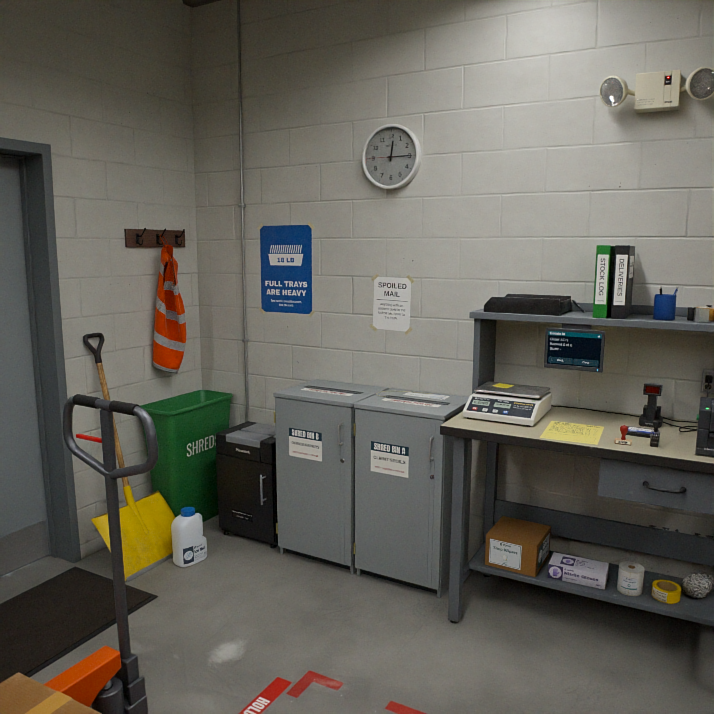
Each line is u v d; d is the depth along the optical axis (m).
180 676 2.432
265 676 2.441
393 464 3.008
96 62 3.191
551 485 3.072
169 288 3.661
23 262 3.120
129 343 3.550
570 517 2.961
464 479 2.691
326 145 3.403
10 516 3.166
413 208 3.213
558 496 3.063
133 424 3.623
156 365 3.673
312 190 3.486
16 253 3.083
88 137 3.195
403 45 3.111
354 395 3.233
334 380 3.596
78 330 3.249
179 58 3.681
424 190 3.171
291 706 2.275
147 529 3.341
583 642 2.653
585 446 2.362
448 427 2.624
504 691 2.354
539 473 3.093
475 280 3.110
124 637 1.845
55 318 3.111
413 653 2.590
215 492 3.917
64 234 3.127
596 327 2.865
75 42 3.073
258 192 3.664
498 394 2.819
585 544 3.031
